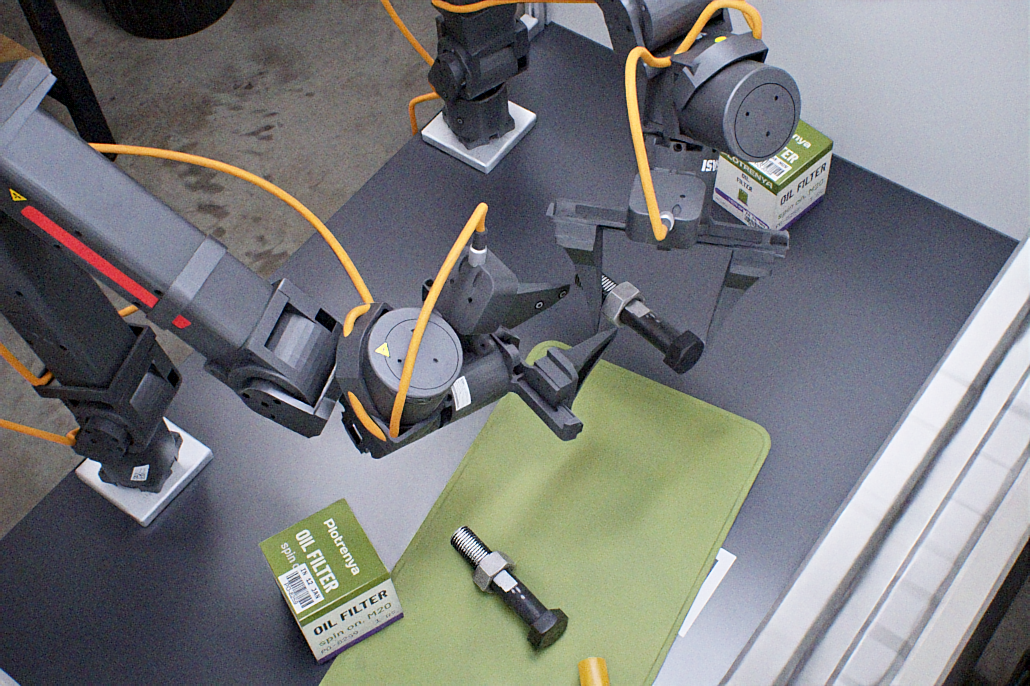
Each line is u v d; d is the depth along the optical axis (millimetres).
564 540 1090
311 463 1148
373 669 1039
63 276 937
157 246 845
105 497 1138
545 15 1422
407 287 1247
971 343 229
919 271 1221
